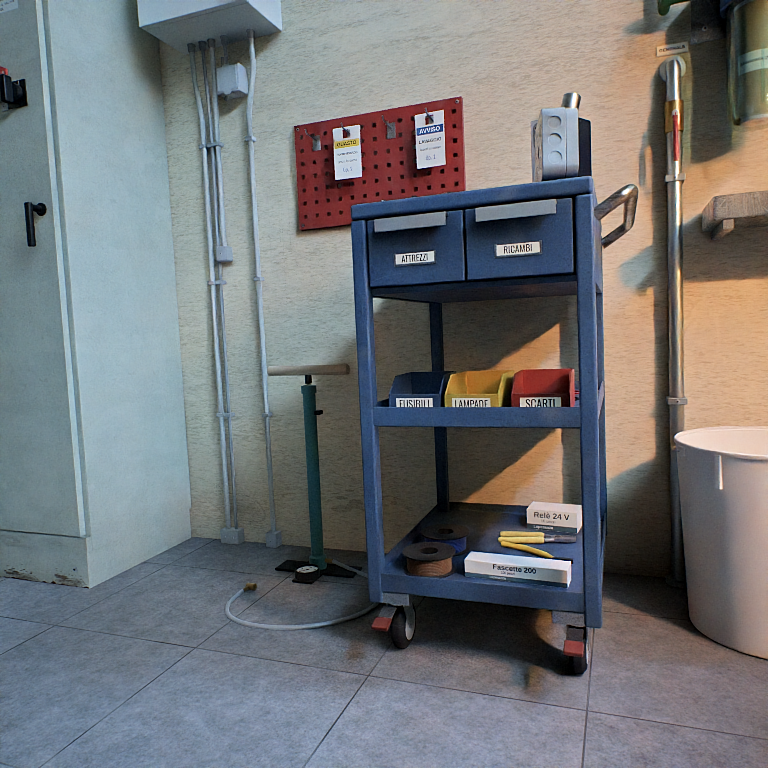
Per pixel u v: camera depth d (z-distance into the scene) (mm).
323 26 1803
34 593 1690
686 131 1506
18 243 1681
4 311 1720
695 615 1329
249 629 1423
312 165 1831
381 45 1748
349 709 1102
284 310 1926
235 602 1573
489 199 1101
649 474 1601
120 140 1833
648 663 1207
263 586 1667
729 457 1193
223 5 1691
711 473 1229
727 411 1526
